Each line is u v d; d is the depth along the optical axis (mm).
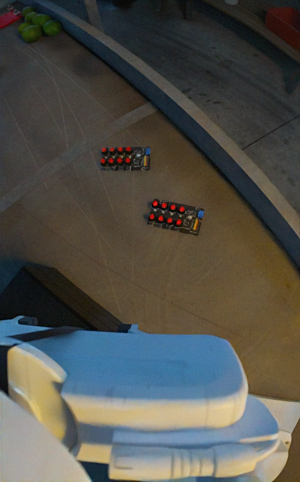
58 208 482
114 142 493
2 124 513
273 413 407
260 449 61
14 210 486
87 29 459
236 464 55
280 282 449
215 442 65
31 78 526
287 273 450
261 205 432
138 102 501
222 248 461
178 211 458
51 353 106
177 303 454
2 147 505
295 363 430
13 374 80
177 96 424
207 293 454
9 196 490
